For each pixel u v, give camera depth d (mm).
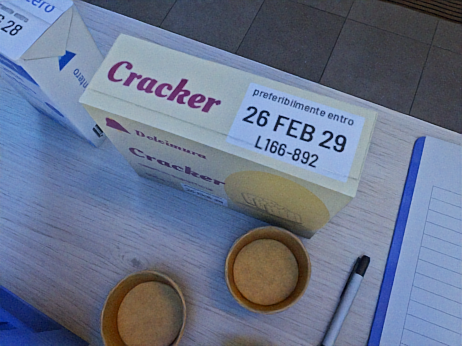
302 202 257
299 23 1404
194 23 1419
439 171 369
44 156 392
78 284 342
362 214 358
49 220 366
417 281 331
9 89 425
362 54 1343
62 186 378
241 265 337
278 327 324
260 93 238
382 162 378
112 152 391
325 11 1425
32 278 345
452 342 312
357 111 231
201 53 435
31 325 315
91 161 388
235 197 314
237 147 225
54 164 388
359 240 349
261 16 1423
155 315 324
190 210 365
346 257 344
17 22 262
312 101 235
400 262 337
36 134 402
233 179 270
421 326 317
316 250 347
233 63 429
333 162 219
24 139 400
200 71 246
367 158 380
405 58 1331
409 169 371
